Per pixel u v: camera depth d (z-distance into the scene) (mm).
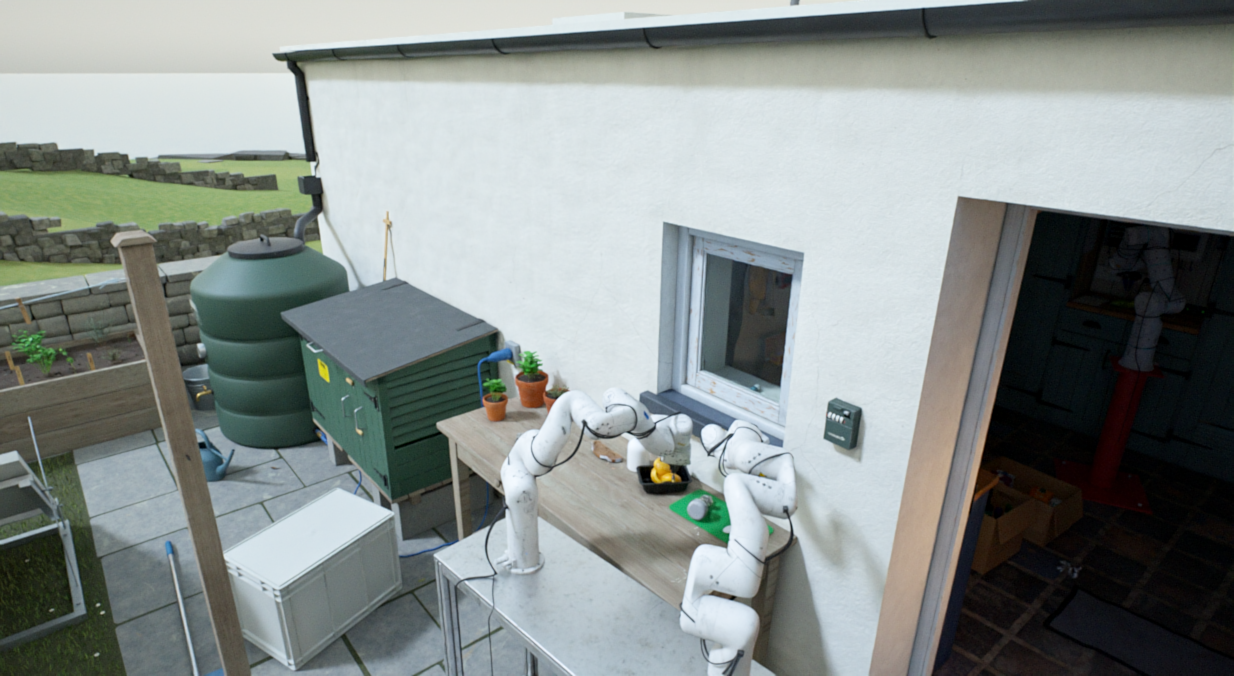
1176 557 3570
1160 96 1363
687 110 2299
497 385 3073
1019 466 3961
